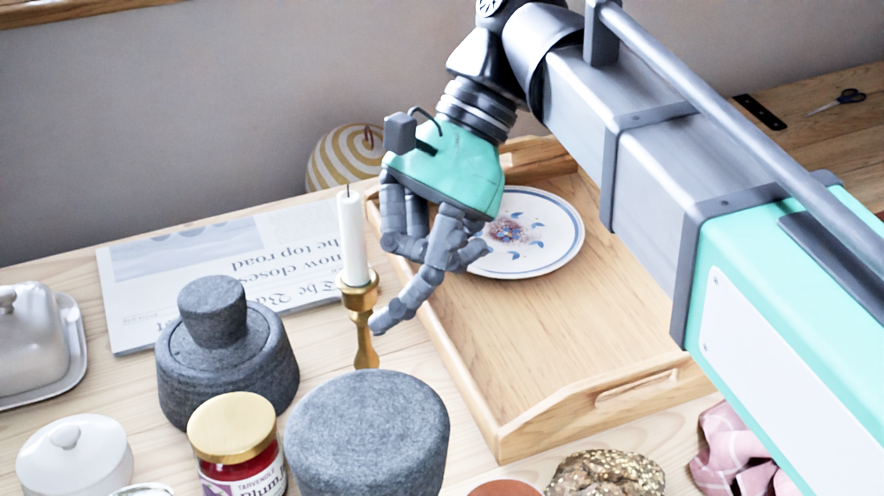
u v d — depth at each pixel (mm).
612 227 662
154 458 1001
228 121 1698
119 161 1646
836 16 2248
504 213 1317
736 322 528
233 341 1010
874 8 2292
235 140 1723
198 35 1596
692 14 2049
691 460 1018
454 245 772
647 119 630
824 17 2232
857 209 555
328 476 830
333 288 1198
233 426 911
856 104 2183
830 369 464
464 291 1205
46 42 1493
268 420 918
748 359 526
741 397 542
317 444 854
